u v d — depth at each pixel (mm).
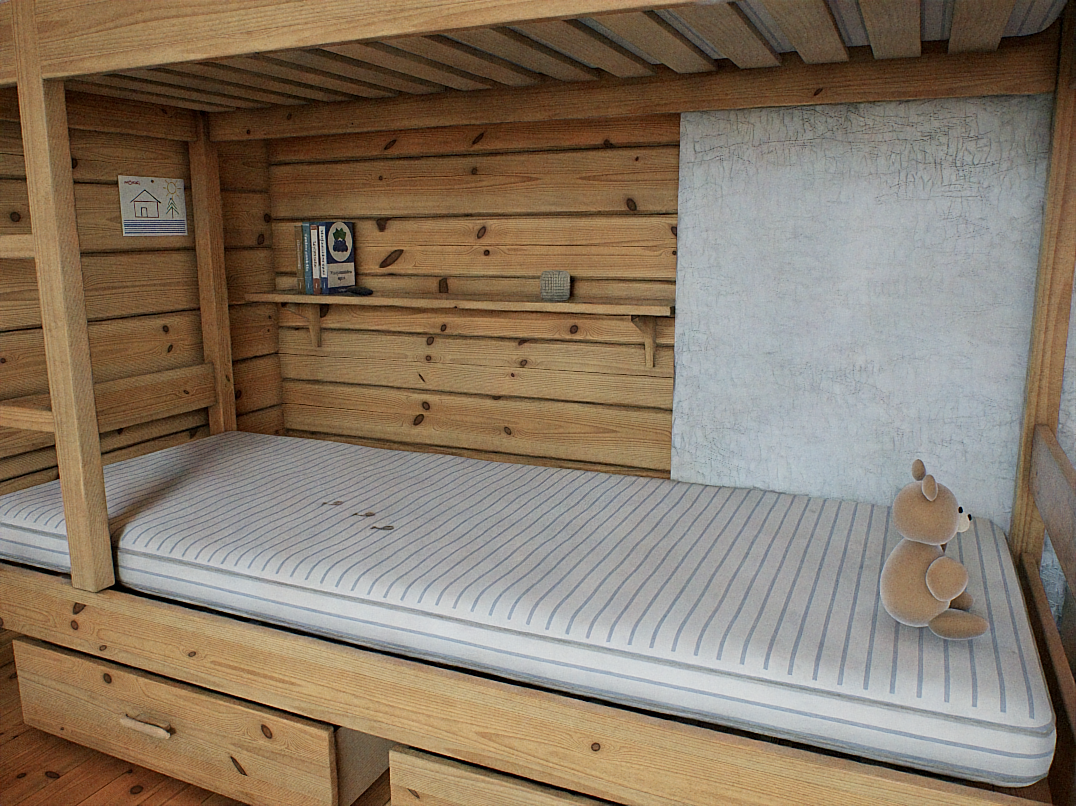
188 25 1185
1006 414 1659
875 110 1659
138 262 2174
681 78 1739
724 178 1802
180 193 2278
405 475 1888
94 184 2046
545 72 1720
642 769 1098
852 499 1809
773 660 1086
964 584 1068
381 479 1854
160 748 1477
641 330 2111
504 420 2402
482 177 2298
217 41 1169
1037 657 1123
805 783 1010
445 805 1234
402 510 1666
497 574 1349
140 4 1214
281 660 1328
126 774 1519
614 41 1512
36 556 1634
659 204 2115
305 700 1322
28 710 1623
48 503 1706
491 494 1751
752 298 1821
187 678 1427
